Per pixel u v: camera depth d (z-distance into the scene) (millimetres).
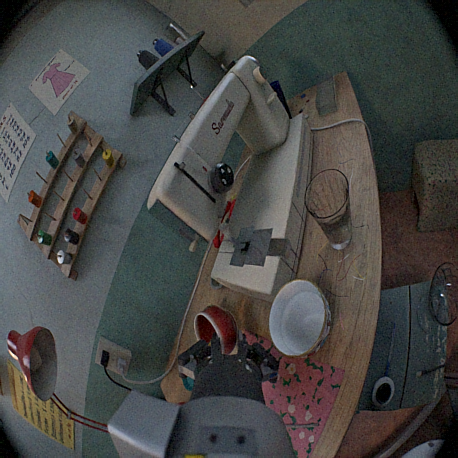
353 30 256
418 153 320
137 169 457
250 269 285
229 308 387
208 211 218
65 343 268
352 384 131
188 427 60
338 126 332
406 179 522
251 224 336
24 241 197
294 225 280
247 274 285
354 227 226
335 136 331
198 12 449
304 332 222
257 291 254
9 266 141
